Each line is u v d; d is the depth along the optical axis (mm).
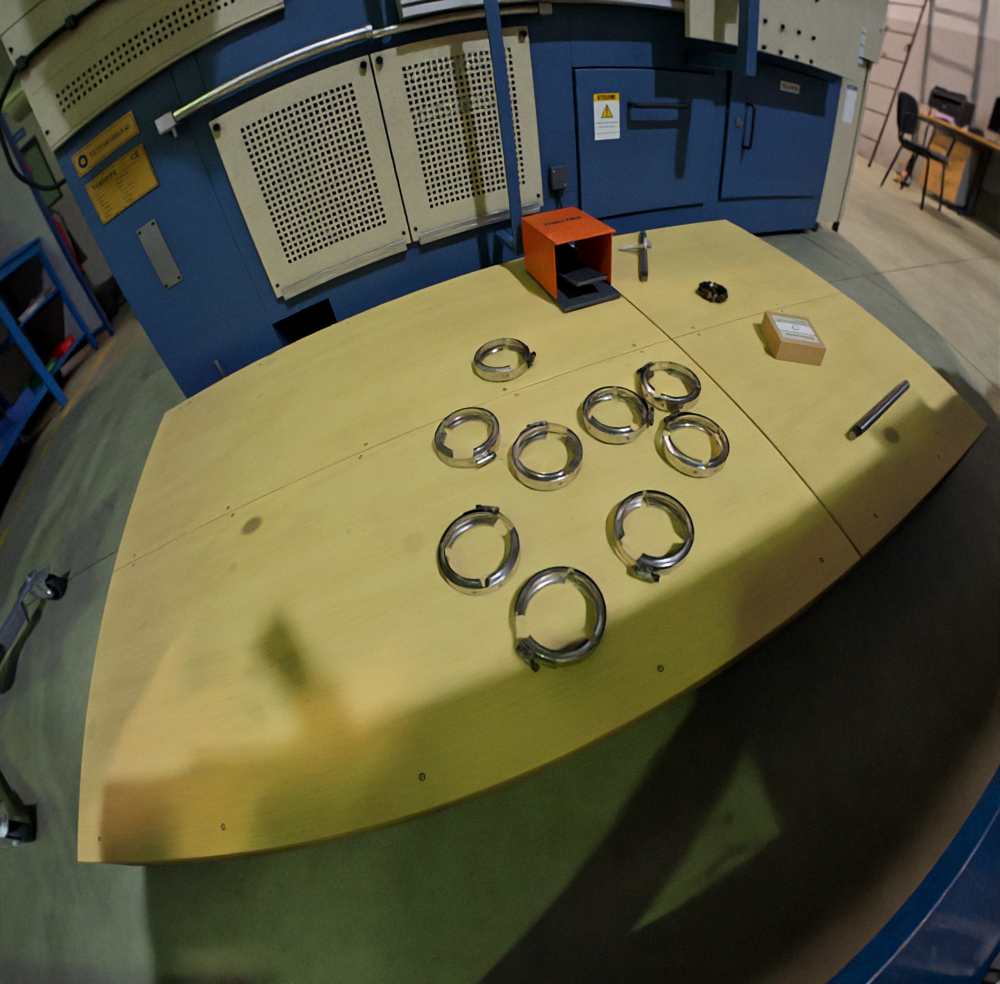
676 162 1019
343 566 549
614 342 757
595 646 422
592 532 524
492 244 1073
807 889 314
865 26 667
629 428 589
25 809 423
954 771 313
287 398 823
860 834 328
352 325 965
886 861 292
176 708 445
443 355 809
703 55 732
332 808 367
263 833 350
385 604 507
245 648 492
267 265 872
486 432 658
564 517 544
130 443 1145
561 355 752
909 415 548
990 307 983
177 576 583
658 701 391
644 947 329
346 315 1065
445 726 411
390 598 511
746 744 445
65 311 1895
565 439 625
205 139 621
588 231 773
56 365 1769
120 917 341
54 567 851
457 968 343
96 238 619
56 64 316
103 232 621
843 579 512
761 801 398
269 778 388
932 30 1412
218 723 431
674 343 736
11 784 450
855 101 923
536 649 427
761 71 822
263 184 740
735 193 1135
